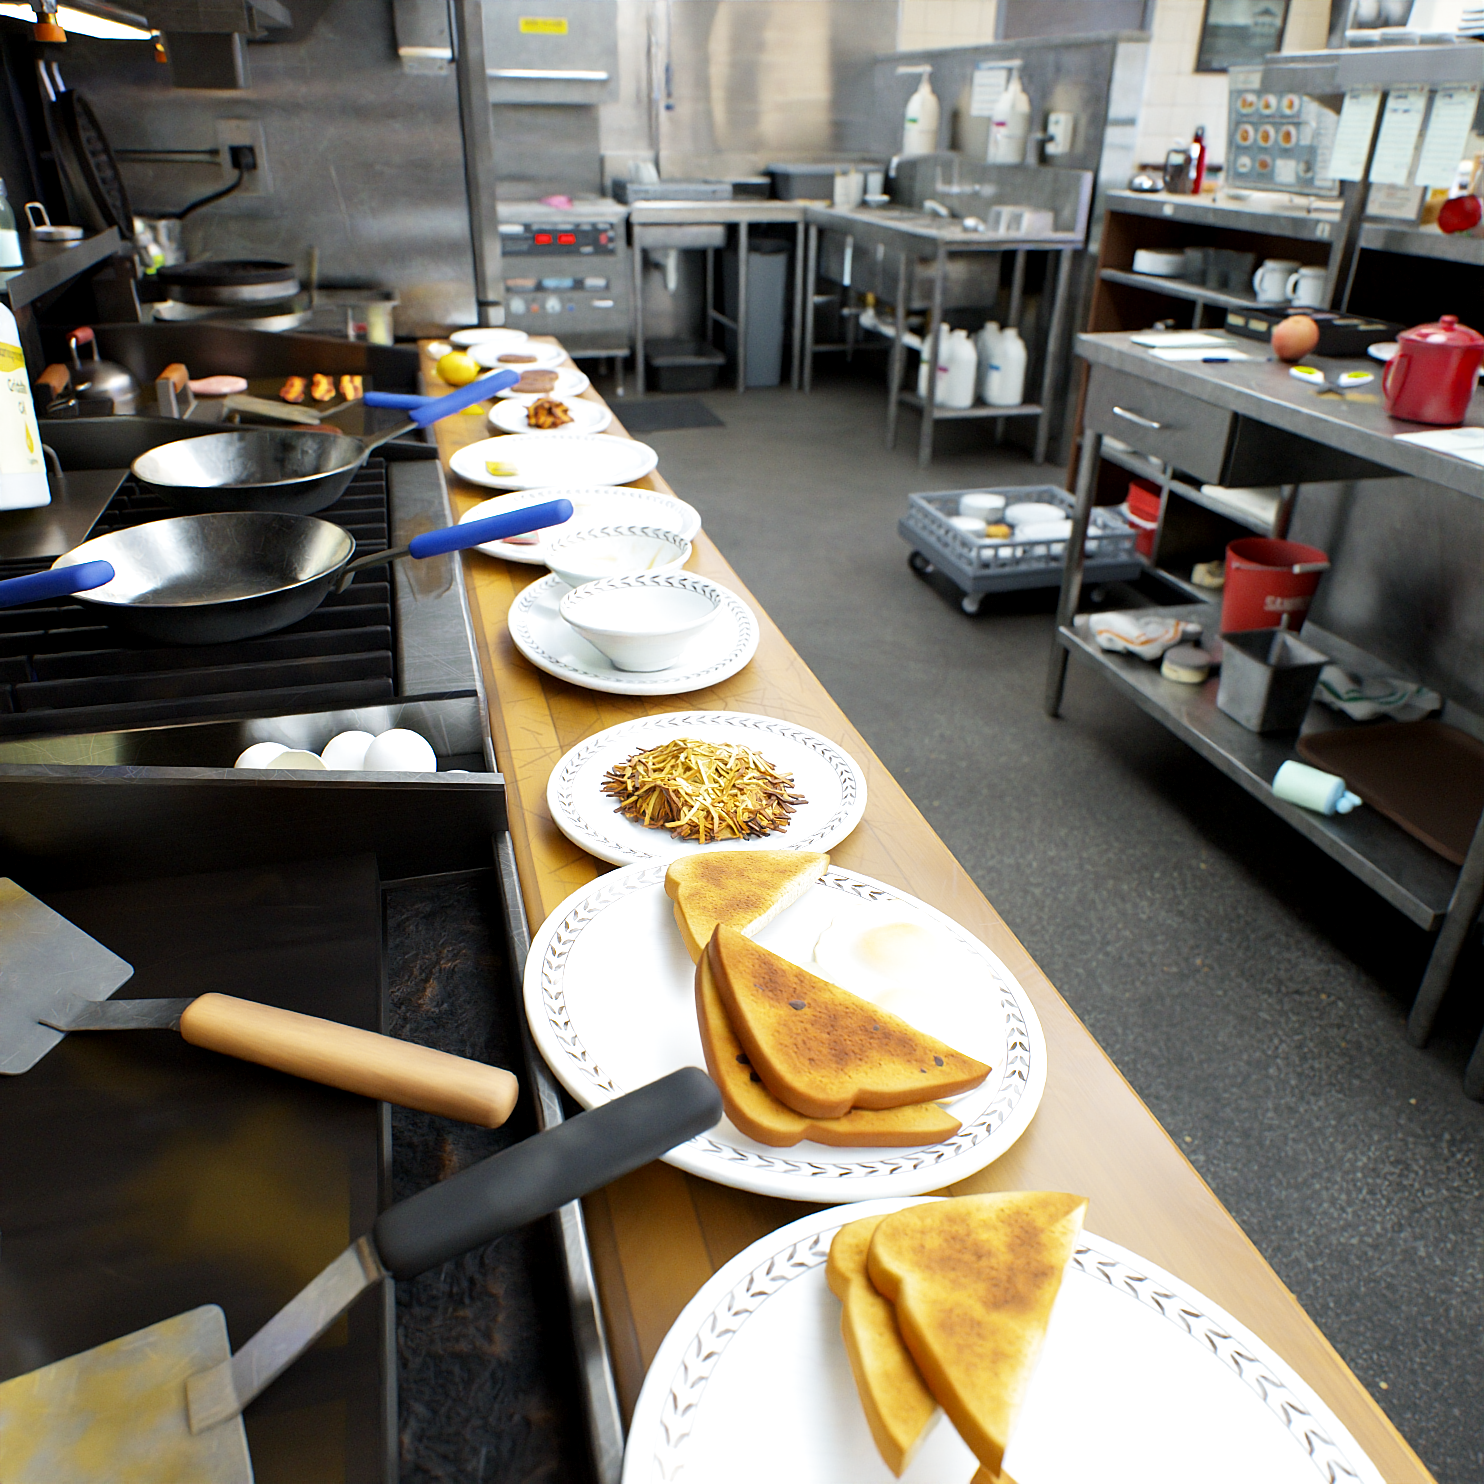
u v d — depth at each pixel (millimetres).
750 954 526
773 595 3593
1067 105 4602
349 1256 396
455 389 1945
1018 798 2553
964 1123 525
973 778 2627
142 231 1975
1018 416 5244
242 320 1818
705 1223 500
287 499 1054
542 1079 512
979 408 4814
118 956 580
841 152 6440
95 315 2201
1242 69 2966
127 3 1234
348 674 824
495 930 652
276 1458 371
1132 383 2373
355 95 2153
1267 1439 411
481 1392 417
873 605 3533
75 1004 547
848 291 6793
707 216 5676
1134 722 2881
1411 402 1827
